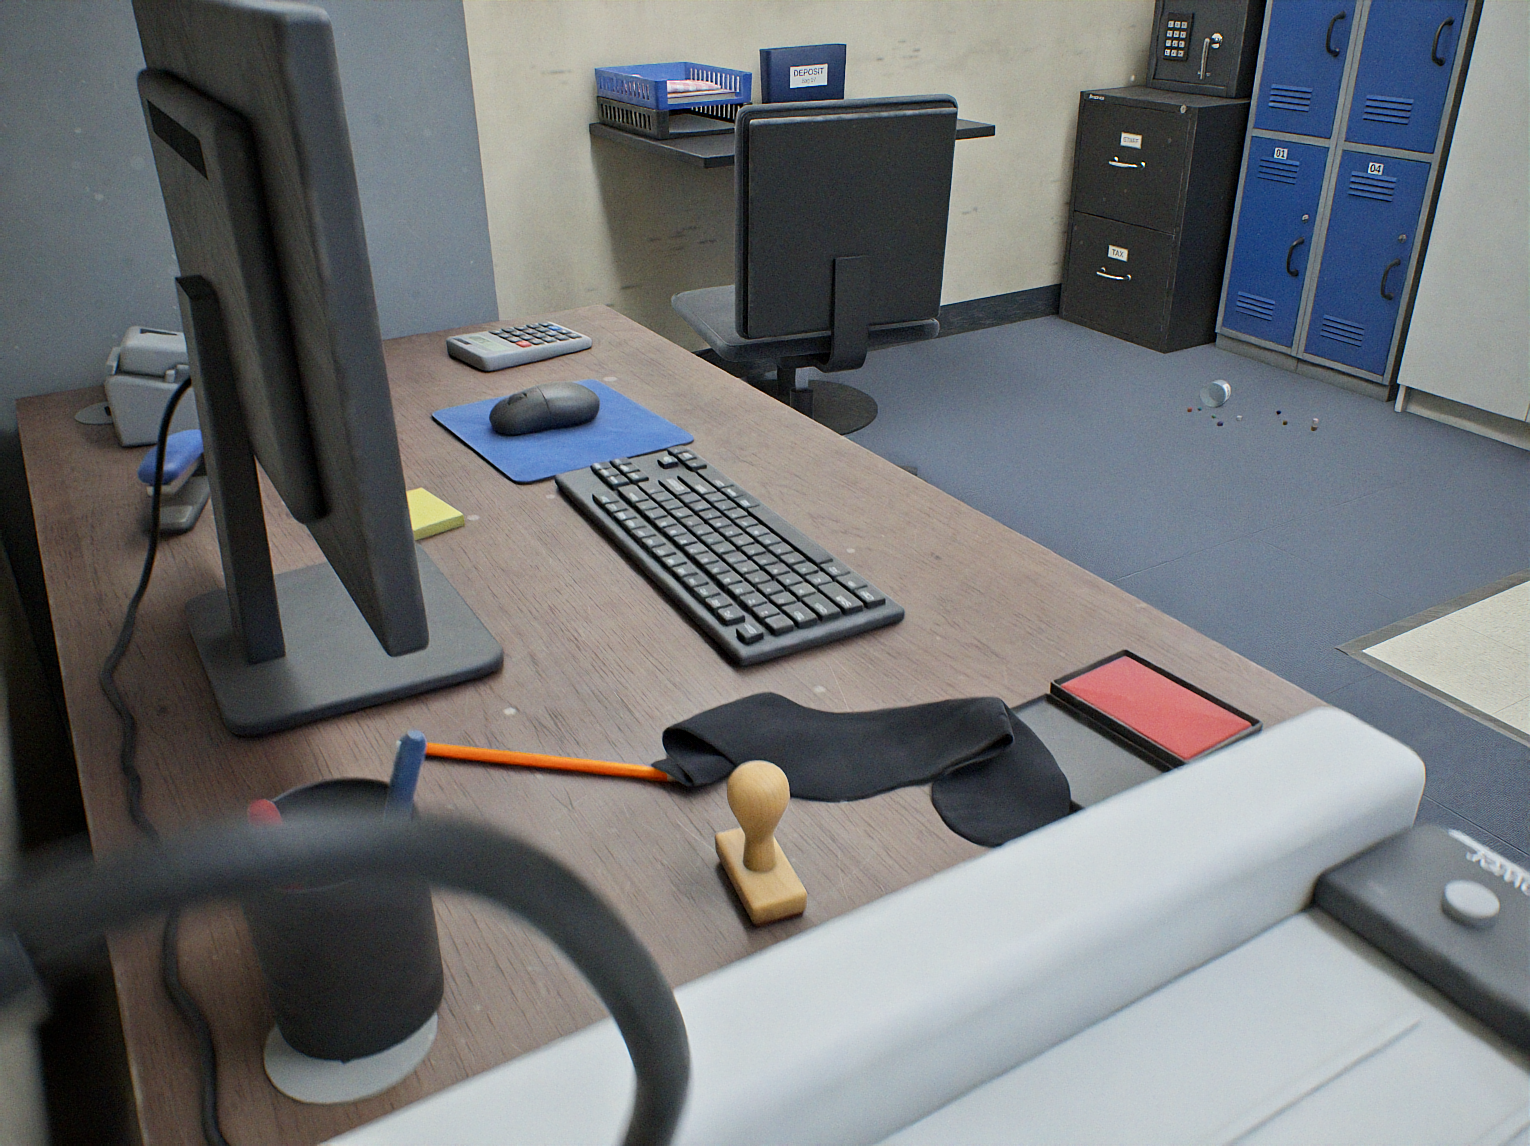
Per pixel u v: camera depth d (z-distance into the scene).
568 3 3.011
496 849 0.091
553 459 1.179
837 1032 0.311
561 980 0.602
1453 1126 0.327
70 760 1.537
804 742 0.764
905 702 0.812
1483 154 2.971
